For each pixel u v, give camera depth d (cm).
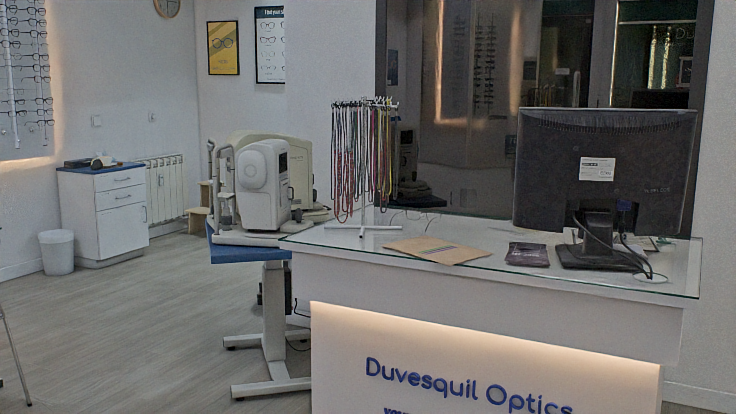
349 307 198.4
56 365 345.4
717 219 291.2
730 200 287.7
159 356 357.2
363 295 195.5
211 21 624.0
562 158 175.9
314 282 202.5
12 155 470.2
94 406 303.7
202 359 353.9
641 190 175.2
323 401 213.5
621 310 163.1
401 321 195.8
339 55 360.4
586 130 171.9
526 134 178.3
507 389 184.3
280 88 604.0
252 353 361.9
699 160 290.5
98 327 396.8
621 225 181.9
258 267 520.2
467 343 187.4
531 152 179.1
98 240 504.5
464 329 187.1
